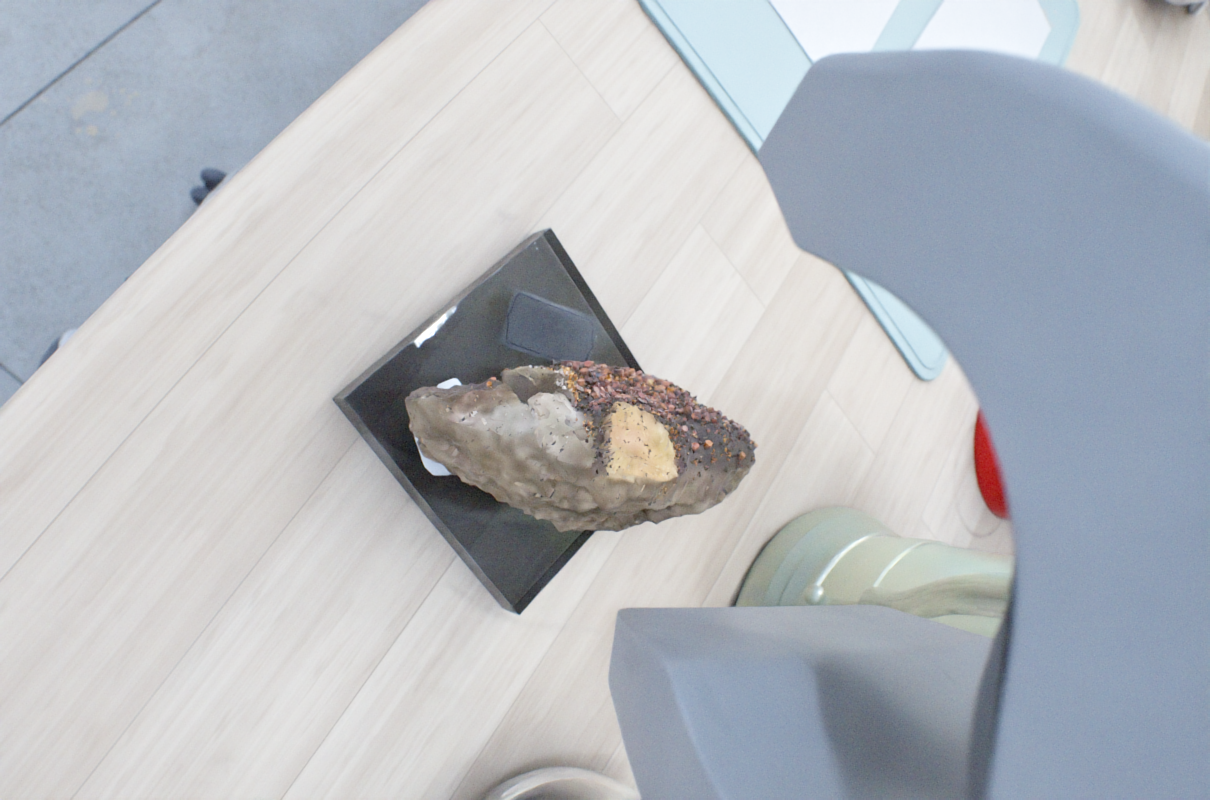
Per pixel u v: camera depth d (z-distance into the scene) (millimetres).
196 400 187
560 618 244
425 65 223
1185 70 589
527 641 237
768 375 298
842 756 100
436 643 220
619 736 255
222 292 191
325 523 204
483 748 227
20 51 868
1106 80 493
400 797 212
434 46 225
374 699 210
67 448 170
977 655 133
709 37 283
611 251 259
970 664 130
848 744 103
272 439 197
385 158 216
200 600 186
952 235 70
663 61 274
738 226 291
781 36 305
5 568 162
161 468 182
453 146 228
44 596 166
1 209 857
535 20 245
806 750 100
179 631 183
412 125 221
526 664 236
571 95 252
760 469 294
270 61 1039
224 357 191
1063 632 55
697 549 276
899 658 126
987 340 65
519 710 234
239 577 191
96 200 916
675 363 272
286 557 198
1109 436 54
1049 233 61
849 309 326
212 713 186
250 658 192
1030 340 61
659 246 270
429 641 219
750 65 294
